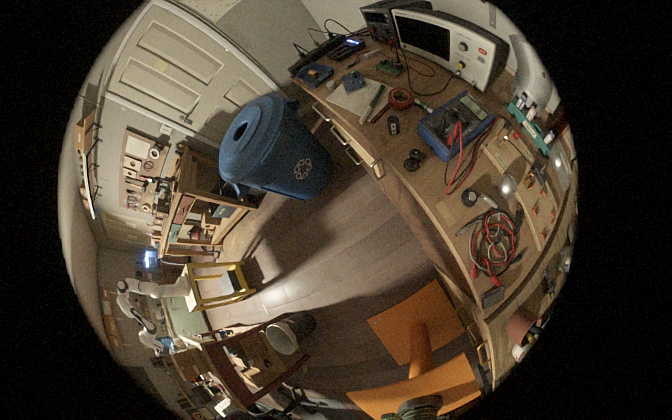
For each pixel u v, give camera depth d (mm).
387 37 297
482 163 179
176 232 1161
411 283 789
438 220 212
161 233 1092
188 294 874
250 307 1396
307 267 1180
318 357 904
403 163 257
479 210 173
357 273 983
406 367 557
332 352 872
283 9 579
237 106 1167
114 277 785
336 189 1210
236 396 287
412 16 151
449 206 206
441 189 219
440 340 526
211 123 1150
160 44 303
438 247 360
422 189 237
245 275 1522
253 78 1024
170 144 1012
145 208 1219
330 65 436
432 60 240
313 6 564
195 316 1691
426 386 138
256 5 469
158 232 1127
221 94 989
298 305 1133
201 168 1449
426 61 261
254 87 1099
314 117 1514
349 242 1066
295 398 713
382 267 912
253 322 1332
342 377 738
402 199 493
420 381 163
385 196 1012
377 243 969
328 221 1183
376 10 209
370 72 345
